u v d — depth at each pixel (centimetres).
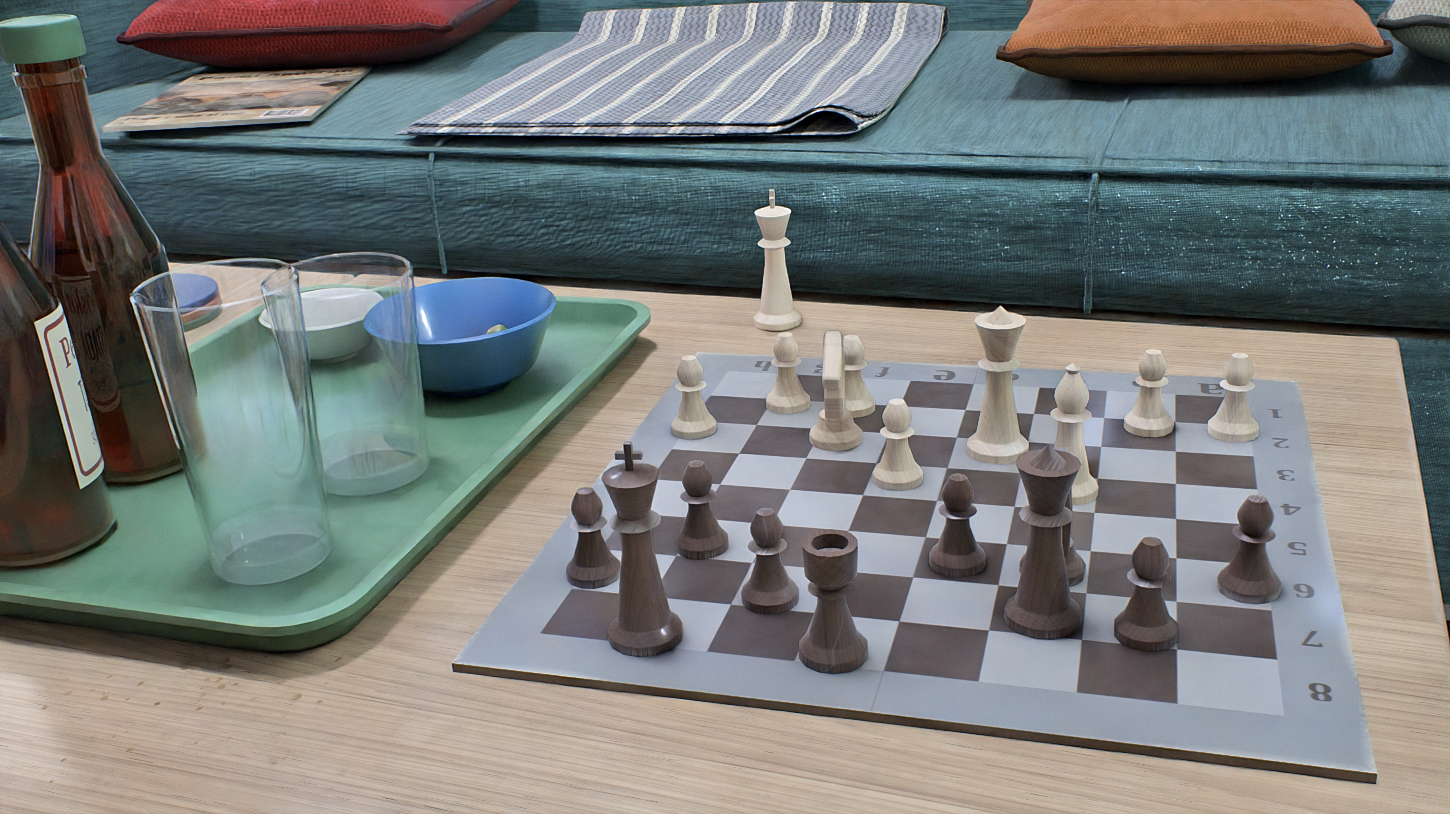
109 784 49.1
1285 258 111.0
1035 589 52.9
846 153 123.5
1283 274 111.6
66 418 61.5
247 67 172.6
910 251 121.3
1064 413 61.5
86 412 63.0
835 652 51.7
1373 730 47.7
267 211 142.8
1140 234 114.1
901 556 59.1
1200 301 115.2
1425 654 51.4
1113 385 73.9
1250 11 128.2
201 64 184.8
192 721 52.1
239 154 142.6
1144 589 51.7
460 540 63.6
